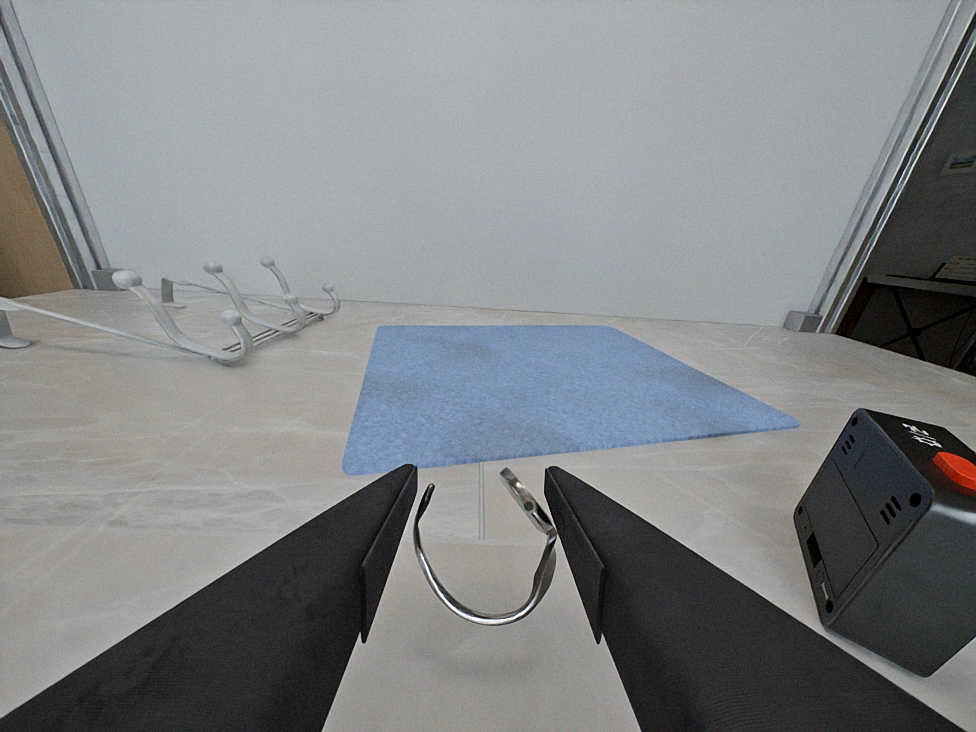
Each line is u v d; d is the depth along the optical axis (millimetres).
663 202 584
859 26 491
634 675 53
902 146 529
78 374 299
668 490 210
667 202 584
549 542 107
